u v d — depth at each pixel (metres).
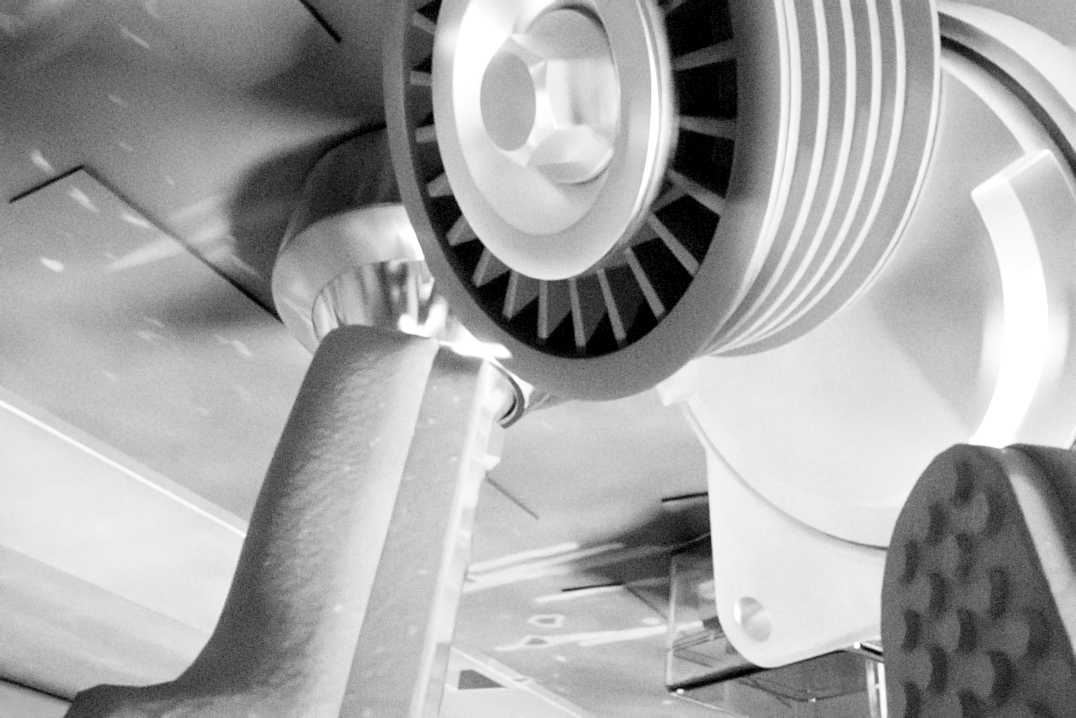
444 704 0.459
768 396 0.109
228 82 0.149
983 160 0.085
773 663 0.130
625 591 0.308
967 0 0.124
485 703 0.449
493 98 0.095
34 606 0.401
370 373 0.056
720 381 0.114
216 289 0.195
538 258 0.099
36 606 0.401
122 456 0.278
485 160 0.105
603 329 0.101
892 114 0.086
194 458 0.265
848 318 0.099
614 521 0.268
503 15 0.100
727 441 0.121
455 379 0.057
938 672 0.062
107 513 0.305
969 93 0.085
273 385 0.227
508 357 0.108
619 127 0.086
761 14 0.073
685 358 0.086
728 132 0.079
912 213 0.091
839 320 0.100
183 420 0.247
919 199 0.090
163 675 0.475
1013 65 0.086
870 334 0.097
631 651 0.361
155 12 0.139
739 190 0.078
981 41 0.088
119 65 0.150
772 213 0.077
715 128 0.080
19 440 0.268
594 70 0.093
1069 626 0.051
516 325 0.109
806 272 0.091
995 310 0.086
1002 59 0.087
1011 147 0.083
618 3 0.083
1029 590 0.054
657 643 0.350
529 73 0.090
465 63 0.104
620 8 0.083
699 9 0.083
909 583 0.069
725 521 0.132
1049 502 0.057
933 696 0.062
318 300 0.157
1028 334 0.087
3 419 0.258
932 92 0.086
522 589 0.320
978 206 0.086
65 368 0.232
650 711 0.428
